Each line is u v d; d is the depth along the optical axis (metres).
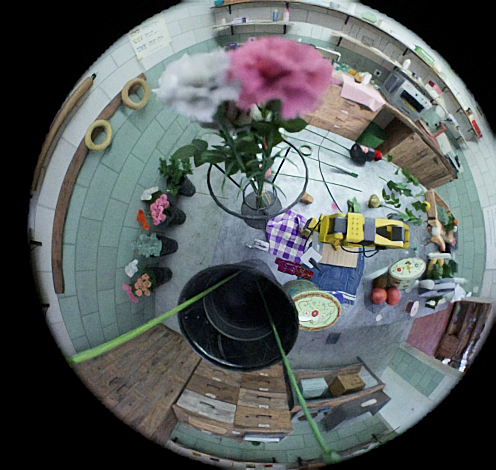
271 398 0.572
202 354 0.107
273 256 0.420
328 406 0.453
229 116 0.093
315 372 0.915
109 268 0.569
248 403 0.489
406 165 1.239
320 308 0.275
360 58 0.502
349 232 0.207
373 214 0.459
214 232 1.314
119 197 0.611
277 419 0.352
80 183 0.251
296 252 0.423
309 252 0.256
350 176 0.479
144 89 0.353
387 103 0.671
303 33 0.414
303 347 1.155
